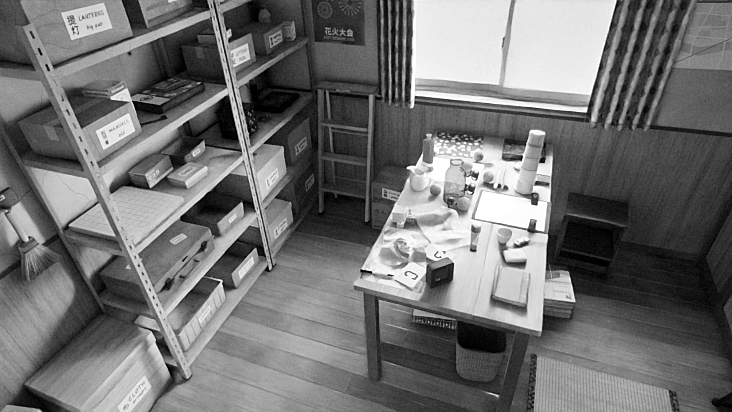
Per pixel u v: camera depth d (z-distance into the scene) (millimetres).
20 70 1432
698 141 2492
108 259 2241
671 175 2646
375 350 2149
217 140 2631
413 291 1835
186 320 2553
